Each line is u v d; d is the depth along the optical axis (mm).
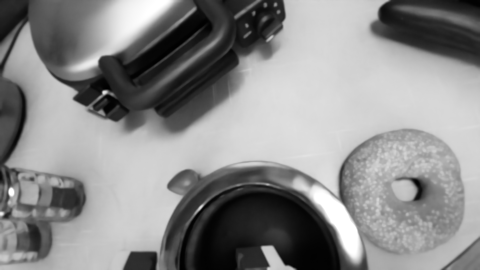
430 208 160
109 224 251
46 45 208
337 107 220
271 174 120
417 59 211
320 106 224
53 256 260
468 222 167
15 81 369
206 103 258
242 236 192
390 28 225
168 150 255
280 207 188
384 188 170
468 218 168
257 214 193
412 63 211
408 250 158
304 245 181
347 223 105
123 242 241
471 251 161
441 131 190
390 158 172
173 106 206
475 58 195
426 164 167
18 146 325
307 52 242
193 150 247
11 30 420
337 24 241
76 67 199
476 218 166
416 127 197
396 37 221
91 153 283
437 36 188
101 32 190
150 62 211
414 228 155
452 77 198
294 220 186
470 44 177
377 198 168
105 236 249
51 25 203
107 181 266
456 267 161
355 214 174
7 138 307
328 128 217
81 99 198
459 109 190
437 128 192
